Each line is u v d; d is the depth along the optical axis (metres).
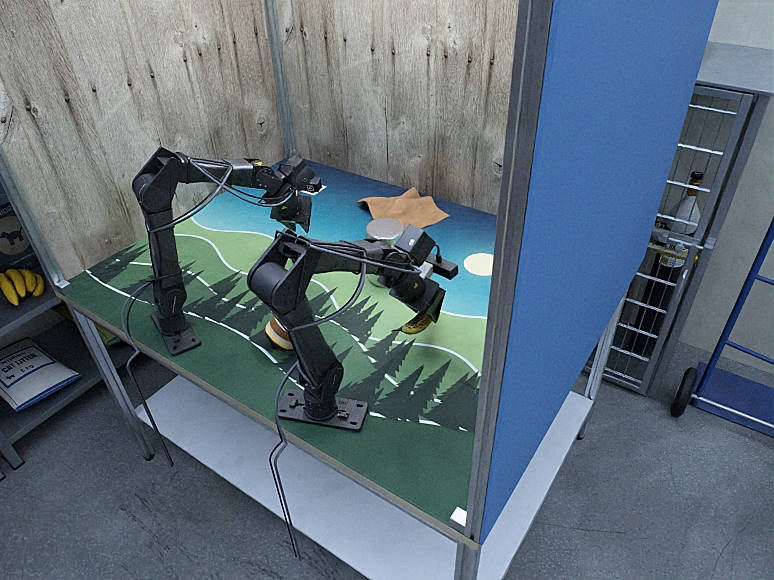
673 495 1.898
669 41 0.868
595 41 0.550
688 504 1.870
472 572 1.073
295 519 1.634
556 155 0.566
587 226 0.805
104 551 1.808
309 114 2.057
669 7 0.787
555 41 0.459
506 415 0.775
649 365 2.123
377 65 1.776
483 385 0.740
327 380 1.113
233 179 1.292
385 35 1.702
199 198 1.924
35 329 2.444
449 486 1.061
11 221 1.992
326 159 2.131
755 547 1.744
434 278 1.569
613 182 0.859
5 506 1.943
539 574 1.710
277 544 1.813
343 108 1.950
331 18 1.780
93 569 1.762
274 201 1.393
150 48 1.593
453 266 1.239
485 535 0.959
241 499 1.945
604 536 1.796
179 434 1.887
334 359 1.110
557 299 0.799
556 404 1.130
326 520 1.628
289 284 0.923
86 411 2.275
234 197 1.973
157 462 2.073
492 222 1.788
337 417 1.186
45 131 1.431
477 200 1.834
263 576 1.733
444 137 1.777
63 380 2.163
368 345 1.368
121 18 1.494
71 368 2.273
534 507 1.638
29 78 1.357
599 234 0.904
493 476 0.843
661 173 1.310
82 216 1.593
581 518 1.847
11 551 1.813
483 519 0.918
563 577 1.699
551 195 0.598
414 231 1.173
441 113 1.737
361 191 1.976
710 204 1.688
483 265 1.609
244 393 1.260
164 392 2.036
